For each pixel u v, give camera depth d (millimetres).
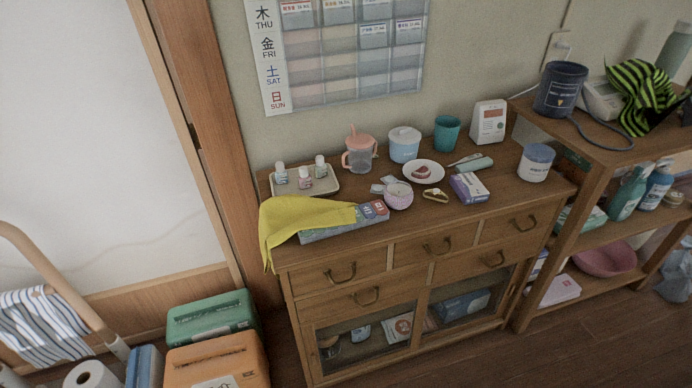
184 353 1153
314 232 833
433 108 1177
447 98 1169
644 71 1072
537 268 1427
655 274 1646
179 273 1291
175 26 797
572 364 1345
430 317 1424
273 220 901
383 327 1393
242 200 1148
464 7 995
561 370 1329
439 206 933
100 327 1161
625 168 1422
